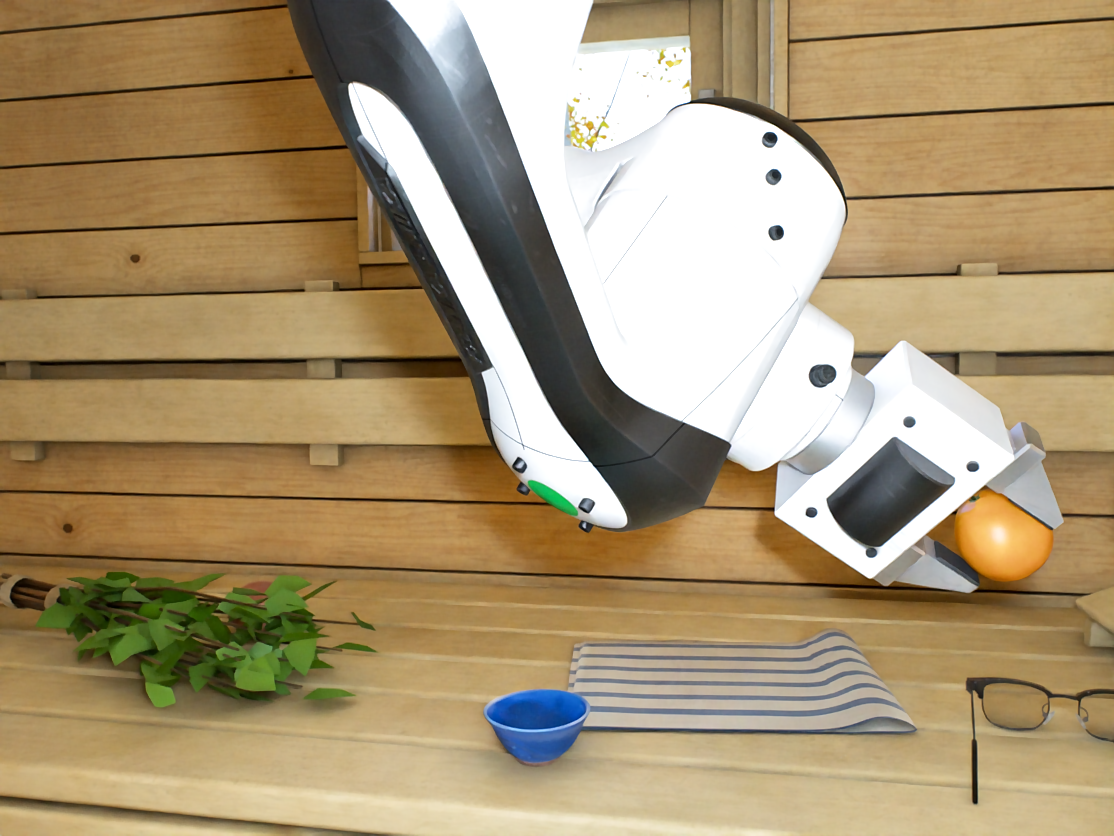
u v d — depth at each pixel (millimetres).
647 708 803
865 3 1112
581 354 305
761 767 705
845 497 489
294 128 1266
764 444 472
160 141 1307
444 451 1257
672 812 635
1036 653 942
